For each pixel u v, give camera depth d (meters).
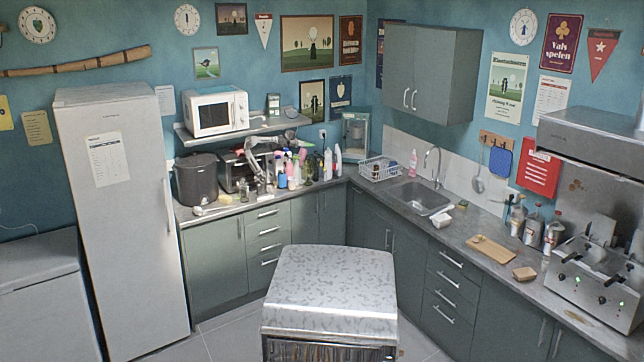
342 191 3.735
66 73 2.745
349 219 3.883
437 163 3.503
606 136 1.891
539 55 2.555
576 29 2.332
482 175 3.102
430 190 3.476
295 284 2.181
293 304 2.039
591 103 2.334
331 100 4.064
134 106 2.473
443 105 2.930
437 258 2.896
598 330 1.996
